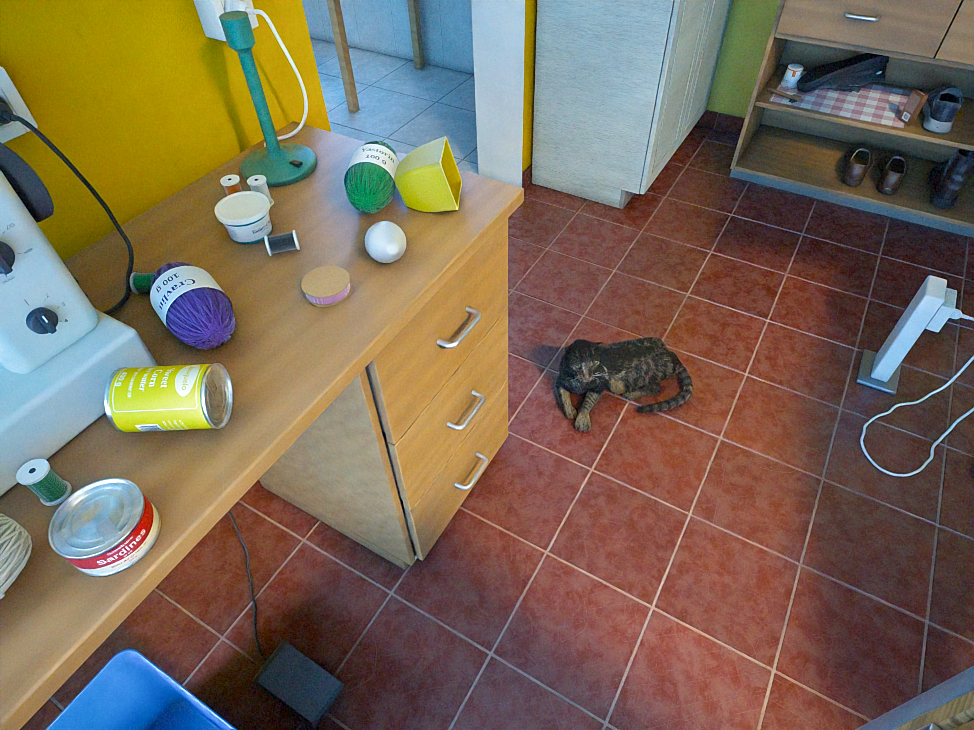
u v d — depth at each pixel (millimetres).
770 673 1222
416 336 930
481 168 2453
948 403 1665
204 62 1064
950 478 1510
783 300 1956
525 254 2142
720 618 1296
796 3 1909
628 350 1690
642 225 2242
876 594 1323
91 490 614
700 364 1780
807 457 1559
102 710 1044
